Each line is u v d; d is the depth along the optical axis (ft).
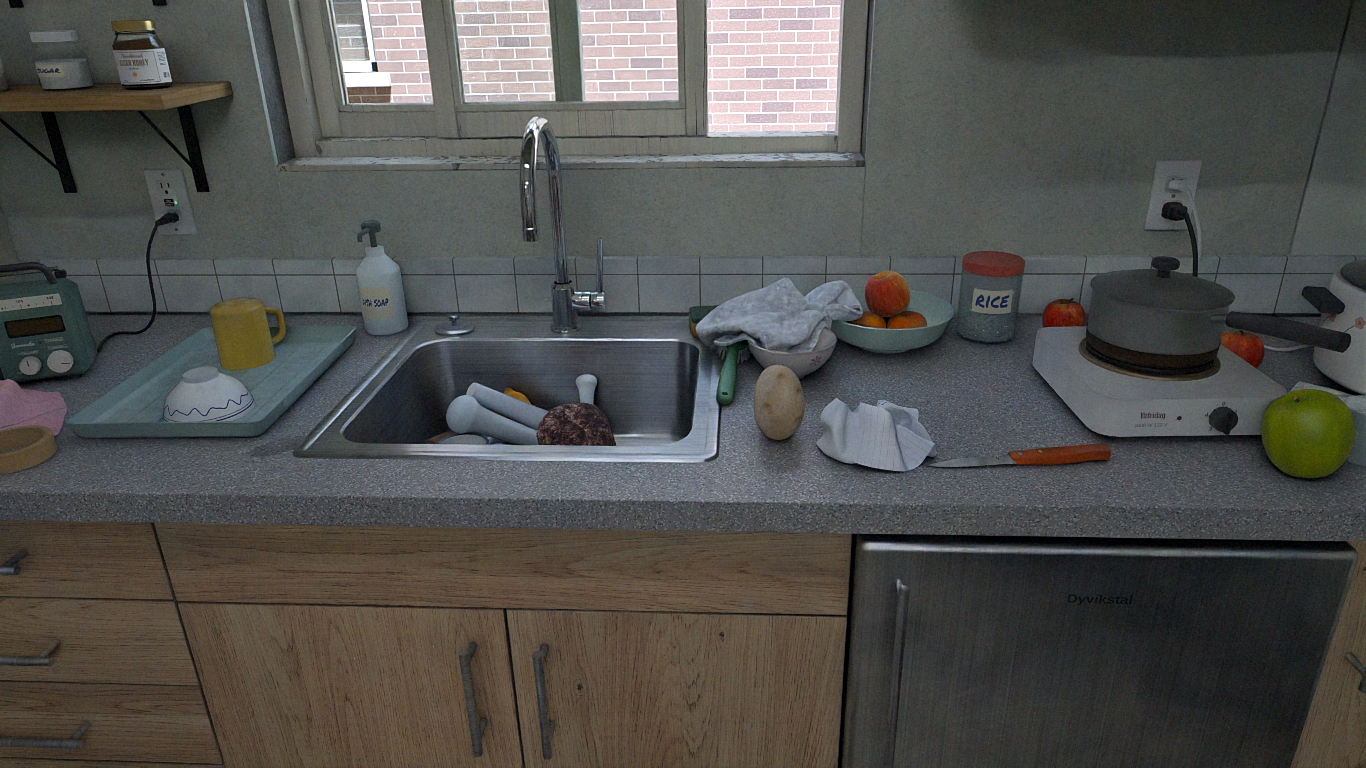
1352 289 3.938
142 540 3.749
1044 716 3.677
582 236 5.190
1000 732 3.723
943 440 3.773
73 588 3.870
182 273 5.357
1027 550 3.379
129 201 5.262
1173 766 3.742
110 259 5.362
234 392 4.075
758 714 3.929
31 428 3.863
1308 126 4.731
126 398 4.258
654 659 3.842
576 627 3.798
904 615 3.346
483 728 3.982
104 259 5.365
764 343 4.250
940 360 4.561
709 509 3.380
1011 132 4.828
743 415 4.027
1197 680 3.562
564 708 3.978
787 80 20.404
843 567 3.604
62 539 3.770
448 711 4.024
